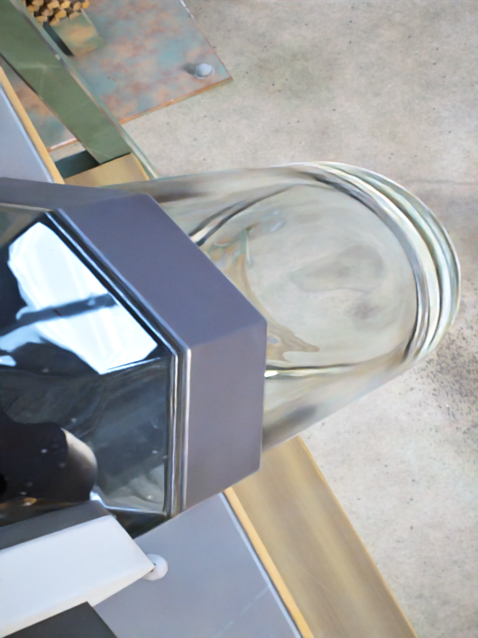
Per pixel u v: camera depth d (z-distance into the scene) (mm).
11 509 94
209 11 1520
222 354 97
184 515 378
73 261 92
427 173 1382
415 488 1258
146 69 1496
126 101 1485
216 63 1479
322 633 1030
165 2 1526
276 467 1089
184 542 375
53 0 1359
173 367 91
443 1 1457
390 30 1458
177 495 96
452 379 1291
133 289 93
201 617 366
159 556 374
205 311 97
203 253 103
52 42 1053
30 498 93
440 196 1368
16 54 1017
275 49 1481
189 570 371
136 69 1499
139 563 81
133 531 98
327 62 1459
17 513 94
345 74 1449
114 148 1221
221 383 97
